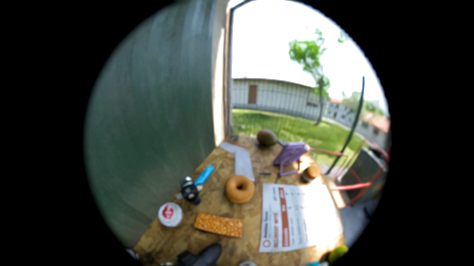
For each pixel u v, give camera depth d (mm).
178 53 192
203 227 136
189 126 387
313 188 227
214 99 693
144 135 184
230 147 471
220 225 146
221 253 93
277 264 59
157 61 143
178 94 281
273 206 197
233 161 374
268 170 328
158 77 177
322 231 92
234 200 197
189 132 394
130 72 79
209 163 355
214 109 732
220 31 399
